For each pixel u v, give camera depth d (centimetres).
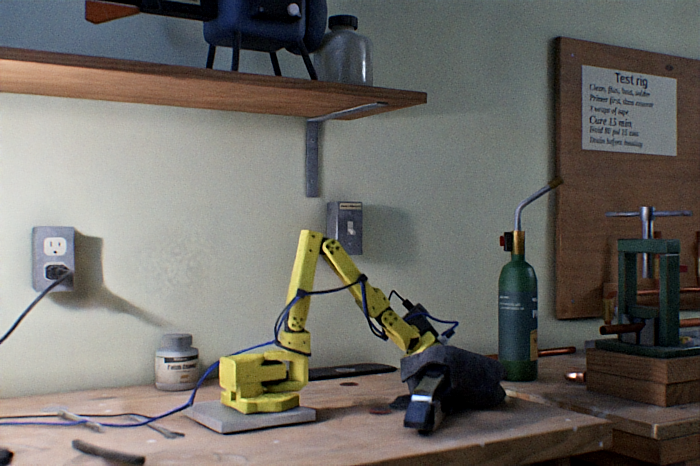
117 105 141.7
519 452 106.5
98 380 139.9
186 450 99.7
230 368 113.8
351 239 160.7
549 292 194.3
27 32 134.1
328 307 163.2
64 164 137.1
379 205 169.5
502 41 186.9
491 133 185.2
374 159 168.9
